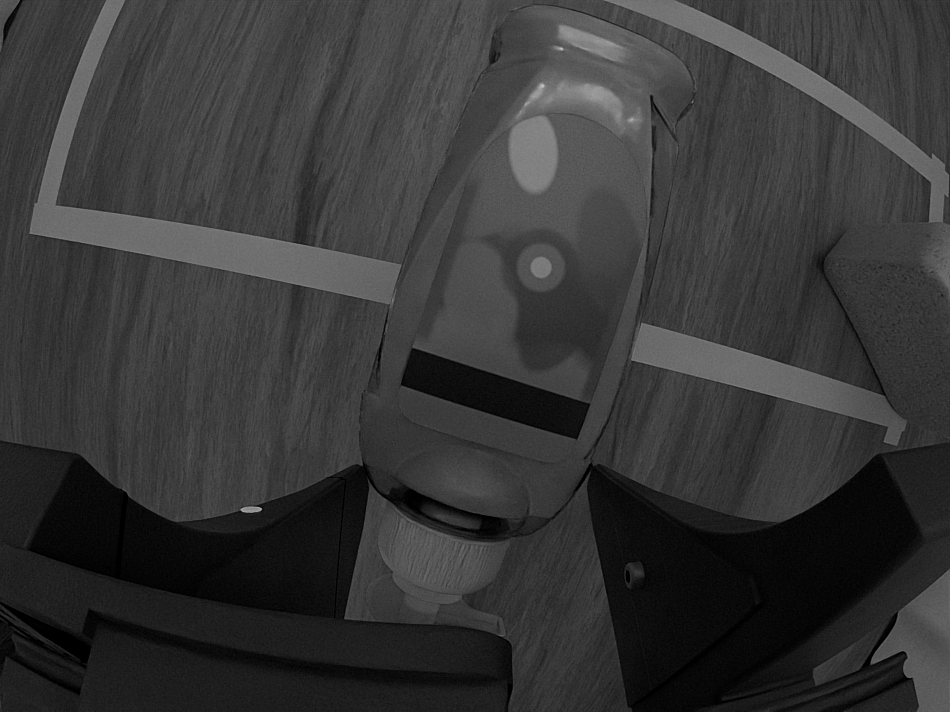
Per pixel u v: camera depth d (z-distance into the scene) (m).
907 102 0.322
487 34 0.306
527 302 0.128
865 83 0.318
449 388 0.131
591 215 0.125
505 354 0.130
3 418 0.329
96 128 0.297
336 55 0.303
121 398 0.334
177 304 0.325
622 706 0.404
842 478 0.376
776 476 0.370
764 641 0.053
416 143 0.317
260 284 0.327
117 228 0.313
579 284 0.128
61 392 0.330
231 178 0.314
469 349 0.130
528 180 0.124
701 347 0.349
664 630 0.085
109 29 0.281
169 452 0.342
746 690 0.062
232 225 0.319
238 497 0.350
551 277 0.128
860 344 0.356
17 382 0.325
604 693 0.399
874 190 0.335
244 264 0.324
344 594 0.122
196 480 0.347
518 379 0.131
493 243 0.126
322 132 0.312
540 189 0.124
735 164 0.328
